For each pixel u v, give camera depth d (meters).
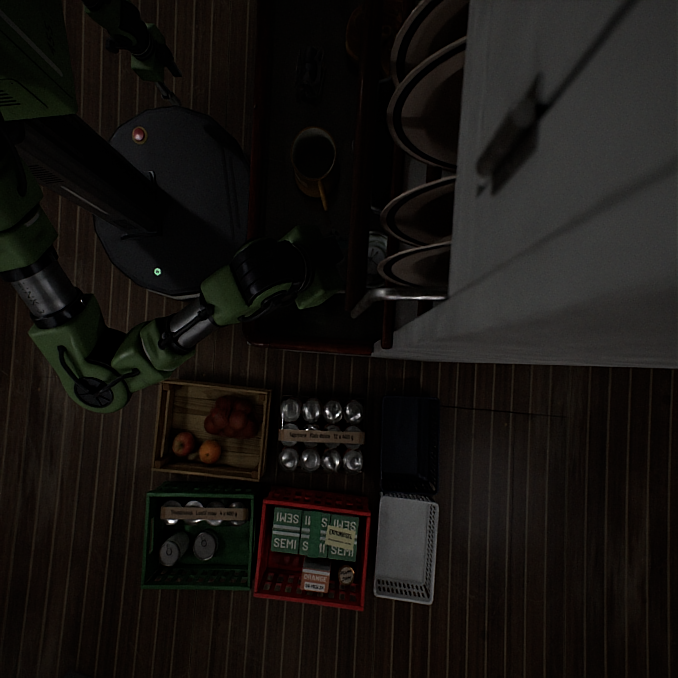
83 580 1.894
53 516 1.902
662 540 1.837
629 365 0.500
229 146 1.645
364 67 0.435
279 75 0.996
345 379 1.880
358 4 0.994
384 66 0.956
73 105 0.774
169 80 1.920
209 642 1.876
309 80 0.956
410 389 1.872
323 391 1.881
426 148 0.502
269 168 0.993
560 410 1.855
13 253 0.653
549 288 0.130
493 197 0.188
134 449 1.898
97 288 1.913
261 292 0.661
